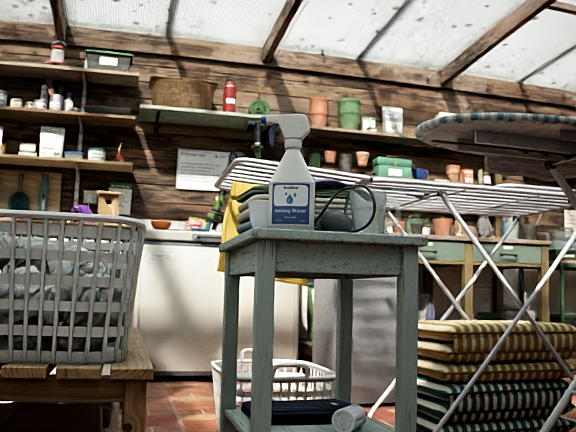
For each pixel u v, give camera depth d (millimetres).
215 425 2317
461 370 2126
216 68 4372
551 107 5107
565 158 1590
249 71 4435
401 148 4687
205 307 3515
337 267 1228
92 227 1107
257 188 1416
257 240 1197
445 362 2200
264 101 4119
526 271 4865
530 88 5032
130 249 1152
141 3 3842
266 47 4316
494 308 4721
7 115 3864
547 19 3980
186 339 3467
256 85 4437
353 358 2800
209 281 3537
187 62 4321
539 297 4198
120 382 1099
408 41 4351
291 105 4491
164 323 3445
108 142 4118
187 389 3180
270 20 4074
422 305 4263
